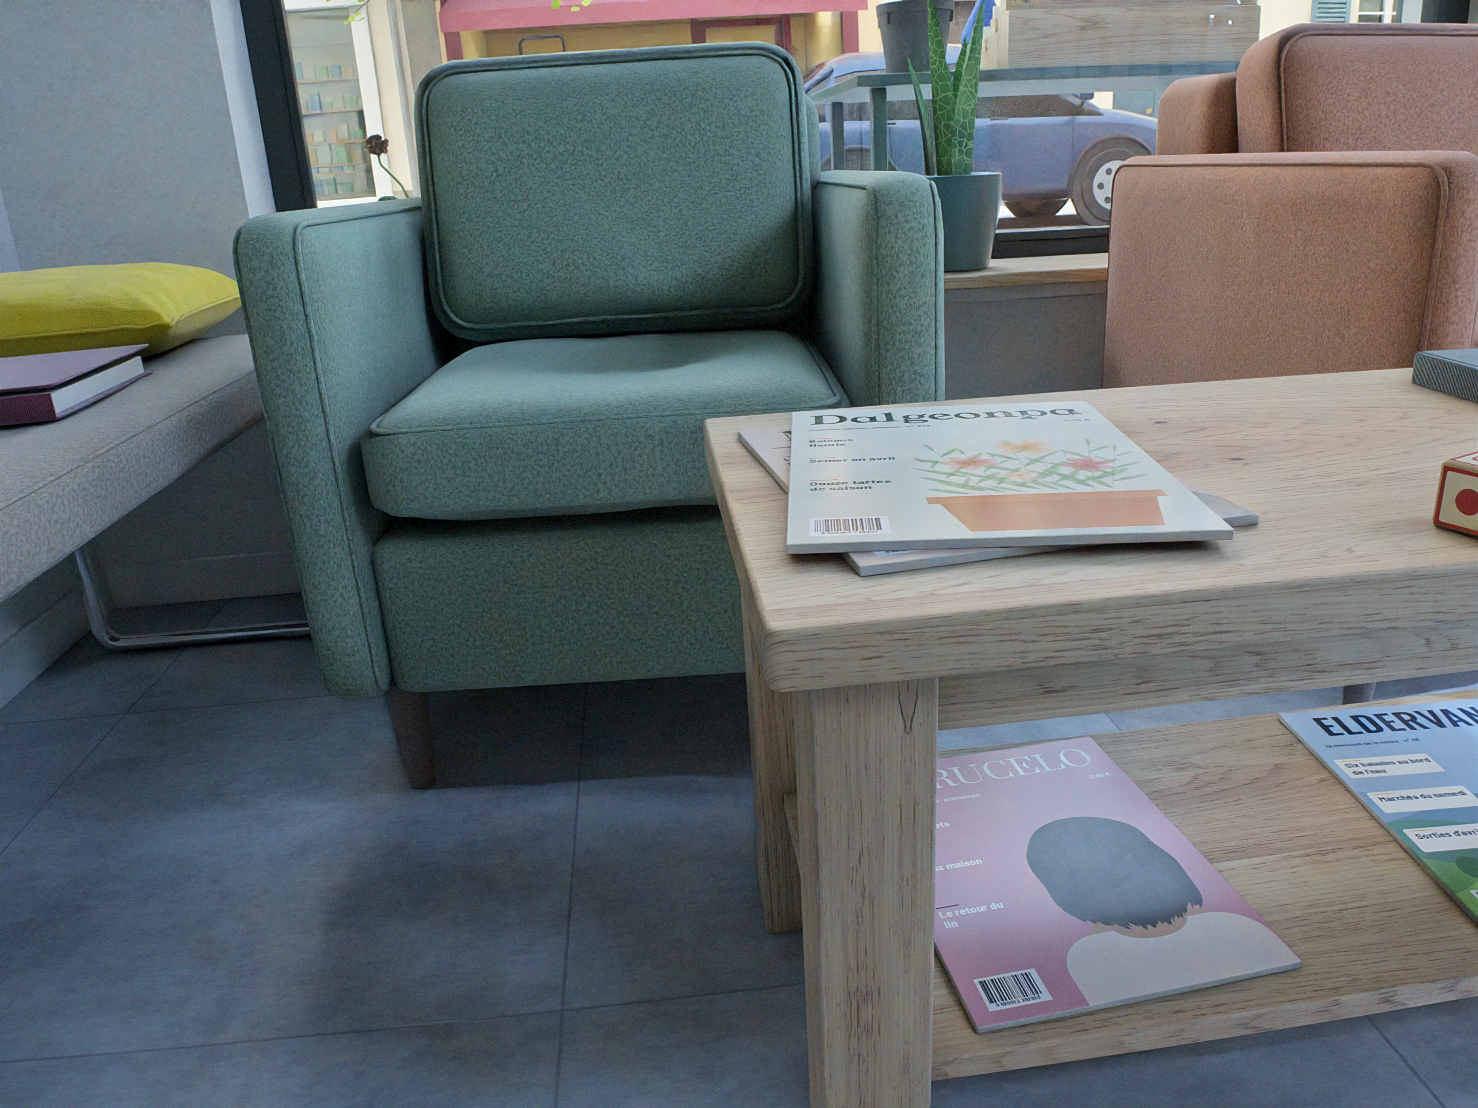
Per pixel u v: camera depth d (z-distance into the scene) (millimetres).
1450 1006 757
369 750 1213
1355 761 817
